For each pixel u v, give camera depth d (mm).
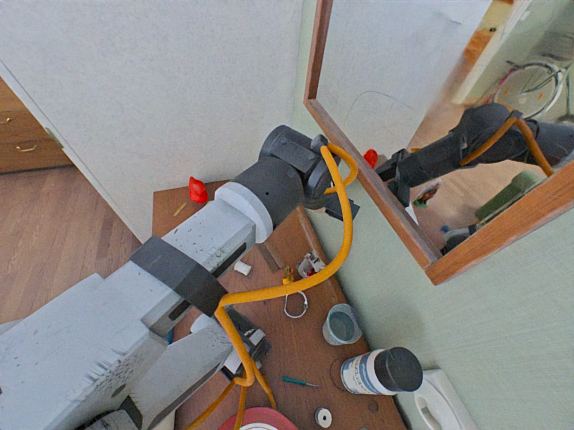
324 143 207
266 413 359
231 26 482
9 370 100
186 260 141
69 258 1398
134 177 677
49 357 104
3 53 404
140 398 188
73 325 114
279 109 666
